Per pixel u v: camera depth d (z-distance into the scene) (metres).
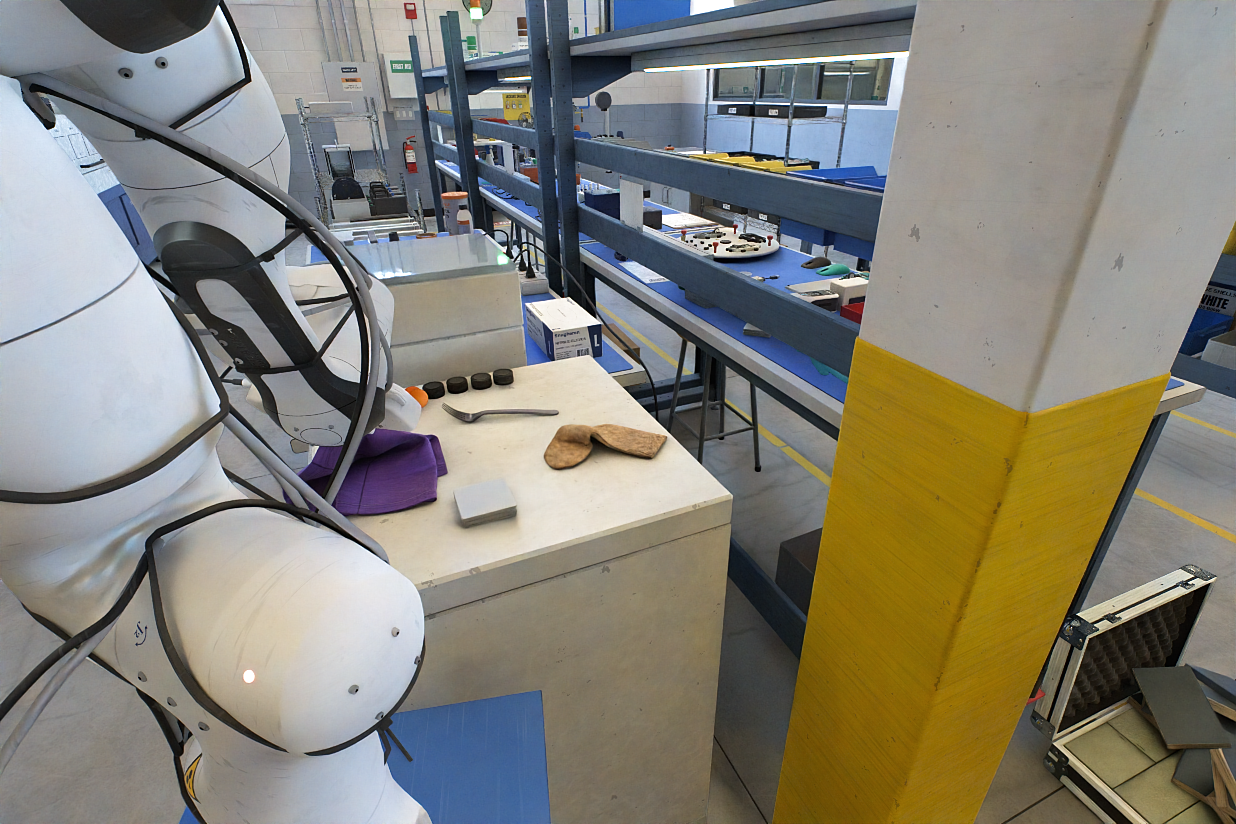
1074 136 0.433
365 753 0.419
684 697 0.987
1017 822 1.348
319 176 4.426
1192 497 2.379
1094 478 0.600
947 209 0.536
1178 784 1.313
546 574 0.757
